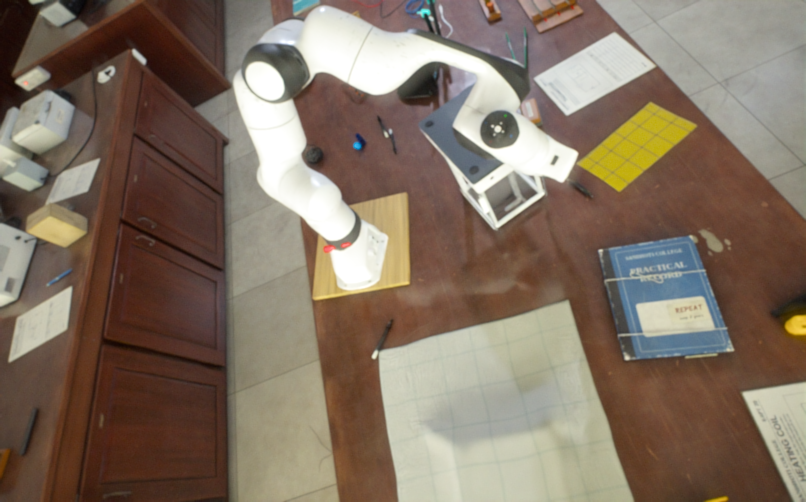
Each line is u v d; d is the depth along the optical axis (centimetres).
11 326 177.6
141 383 179.9
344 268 121.2
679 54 230.7
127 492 153.6
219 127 352.1
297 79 73.9
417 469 98.8
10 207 225.1
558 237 112.6
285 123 88.0
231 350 244.5
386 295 122.6
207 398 209.5
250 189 302.9
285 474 200.8
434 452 98.5
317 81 181.4
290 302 245.5
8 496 137.1
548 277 108.7
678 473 82.5
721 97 211.1
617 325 95.7
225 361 241.2
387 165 145.5
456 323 111.6
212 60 365.2
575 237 111.0
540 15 149.8
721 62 219.8
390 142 150.0
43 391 153.5
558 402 93.6
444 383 105.6
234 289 265.0
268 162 93.6
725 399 85.1
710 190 104.6
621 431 88.7
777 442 79.4
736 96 208.6
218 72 361.6
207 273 247.7
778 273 91.8
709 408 85.4
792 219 95.5
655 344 91.4
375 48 72.6
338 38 71.5
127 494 155.3
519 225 118.1
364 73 74.0
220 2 437.0
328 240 118.7
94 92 253.2
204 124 312.0
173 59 340.3
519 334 104.7
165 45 330.0
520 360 101.8
